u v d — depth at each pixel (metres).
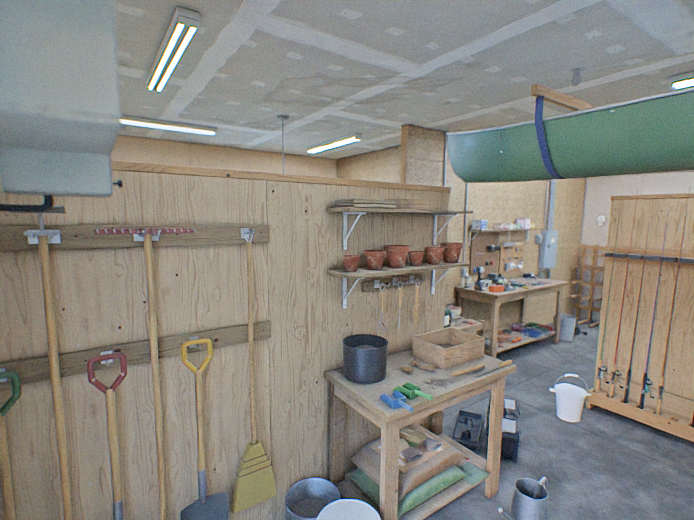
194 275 1.711
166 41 2.098
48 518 1.491
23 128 0.732
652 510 2.288
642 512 2.272
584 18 1.894
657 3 1.756
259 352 1.935
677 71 2.560
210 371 1.800
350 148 5.537
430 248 2.382
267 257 1.905
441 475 2.179
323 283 2.114
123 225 1.515
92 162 1.036
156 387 1.591
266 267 1.907
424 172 4.270
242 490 1.858
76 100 0.657
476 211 4.882
